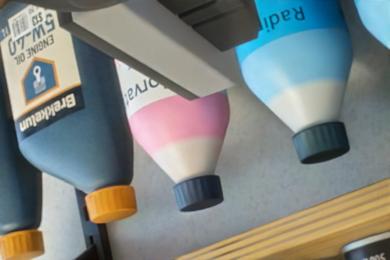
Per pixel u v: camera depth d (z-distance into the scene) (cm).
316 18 60.8
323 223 51.4
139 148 86.4
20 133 80.5
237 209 77.4
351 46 62.7
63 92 77.0
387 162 67.6
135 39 8.8
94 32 8.4
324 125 60.7
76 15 8.0
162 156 68.3
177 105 66.8
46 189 95.9
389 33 56.1
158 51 9.2
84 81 76.4
